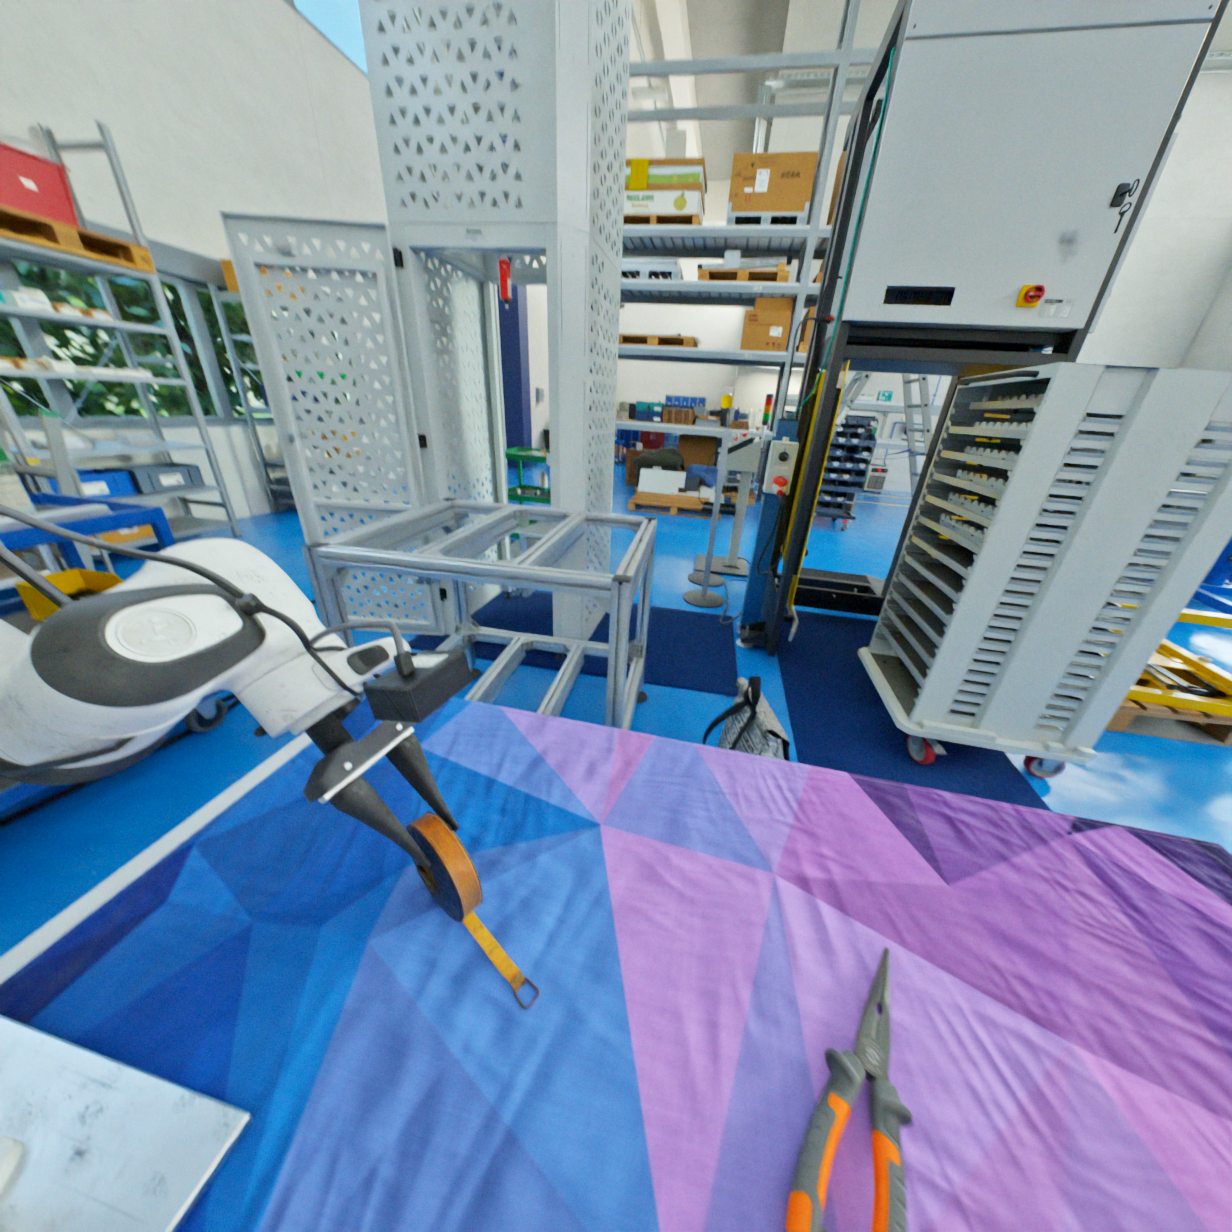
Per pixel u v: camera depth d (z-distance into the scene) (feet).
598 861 1.663
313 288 5.345
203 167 11.562
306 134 14.024
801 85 22.118
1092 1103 1.142
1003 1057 1.215
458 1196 0.947
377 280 5.221
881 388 26.981
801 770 2.162
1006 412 5.318
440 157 4.820
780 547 9.094
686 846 1.744
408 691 1.040
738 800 1.969
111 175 9.949
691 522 17.035
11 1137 0.943
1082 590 4.376
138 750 1.108
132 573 9.385
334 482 6.325
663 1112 1.079
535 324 31.382
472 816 1.807
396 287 5.308
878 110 6.315
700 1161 1.012
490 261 7.077
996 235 4.822
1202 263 22.162
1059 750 4.987
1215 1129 1.112
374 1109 1.054
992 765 5.624
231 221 5.089
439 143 4.772
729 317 48.473
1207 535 3.989
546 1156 1.004
